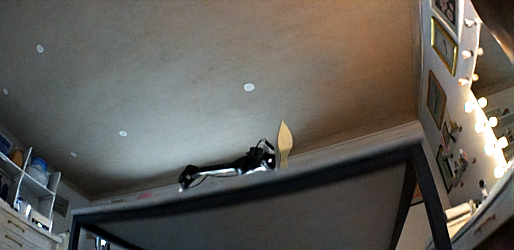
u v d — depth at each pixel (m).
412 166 0.591
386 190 0.752
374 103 2.726
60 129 2.802
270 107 2.722
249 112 2.763
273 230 0.941
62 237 2.970
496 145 1.114
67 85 2.294
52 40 1.862
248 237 0.994
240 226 0.895
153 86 2.426
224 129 2.947
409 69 2.367
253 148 1.489
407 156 0.557
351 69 2.377
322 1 1.864
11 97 2.280
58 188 3.605
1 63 1.878
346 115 2.856
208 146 3.168
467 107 1.328
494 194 0.592
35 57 1.953
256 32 2.068
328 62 2.315
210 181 3.497
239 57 2.247
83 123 2.749
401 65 2.332
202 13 1.908
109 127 2.829
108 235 0.985
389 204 0.844
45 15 1.650
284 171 0.648
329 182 0.615
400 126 2.883
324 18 1.979
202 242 1.040
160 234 0.971
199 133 2.981
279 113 2.793
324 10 1.924
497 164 1.164
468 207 1.314
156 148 3.163
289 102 2.679
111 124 2.793
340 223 0.937
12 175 2.639
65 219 3.526
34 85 2.216
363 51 2.221
